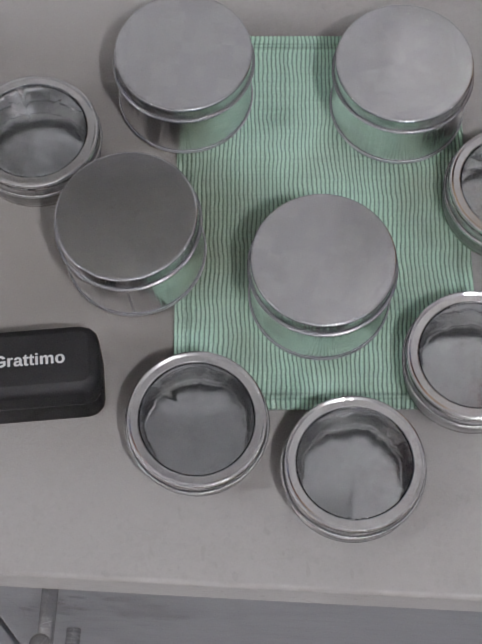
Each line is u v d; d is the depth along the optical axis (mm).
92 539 746
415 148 813
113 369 781
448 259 803
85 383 739
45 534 747
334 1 872
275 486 757
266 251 754
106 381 779
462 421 746
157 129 811
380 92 791
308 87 845
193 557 742
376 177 822
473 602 740
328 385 774
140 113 805
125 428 749
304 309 742
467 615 862
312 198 766
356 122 805
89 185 771
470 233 790
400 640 941
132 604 884
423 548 745
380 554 743
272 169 824
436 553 744
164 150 828
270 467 761
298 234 758
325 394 773
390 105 788
